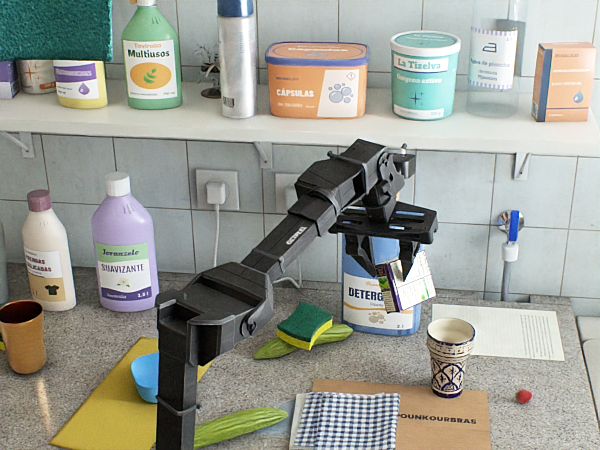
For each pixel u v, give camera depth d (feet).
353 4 5.450
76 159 6.155
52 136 6.104
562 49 4.903
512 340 5.638
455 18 5.404
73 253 6.484
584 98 5.025
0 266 6.545
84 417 4.998
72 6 2.074
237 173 6.022
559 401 5.103
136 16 5.132
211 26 5.627
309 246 6.201
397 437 4.824
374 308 5.626
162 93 5.280
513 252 5.843
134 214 5.717
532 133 4.933
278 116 5.195
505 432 4.872
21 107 5.389
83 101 5.324
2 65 5.435
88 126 5.159
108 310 6.002
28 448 4.794
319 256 6.224
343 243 5.552
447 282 6.177
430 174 5.854
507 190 5.830
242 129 5.040
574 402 5.094
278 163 5.965
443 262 6.115
